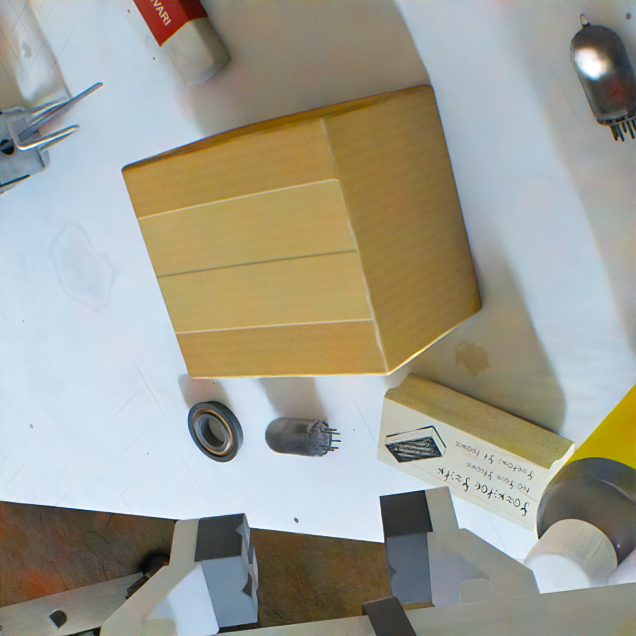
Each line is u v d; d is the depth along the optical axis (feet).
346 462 1.486
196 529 0.631
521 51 0.951
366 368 1.053
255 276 1.068
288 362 1.117
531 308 1.143
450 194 1.088
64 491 2.033
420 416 1.230
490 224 1.107
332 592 5.748
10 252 1.677
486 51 0.974
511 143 1.028
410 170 1.020
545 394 1.204
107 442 1.834
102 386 1.742
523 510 1.218
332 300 1.025
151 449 1.763
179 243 1.106
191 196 1.052
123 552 6.905
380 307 1.011
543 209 1.055
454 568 0.587
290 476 1.580
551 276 1.101
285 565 5.868
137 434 1.762
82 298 1.632
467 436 1.204
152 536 6.558
